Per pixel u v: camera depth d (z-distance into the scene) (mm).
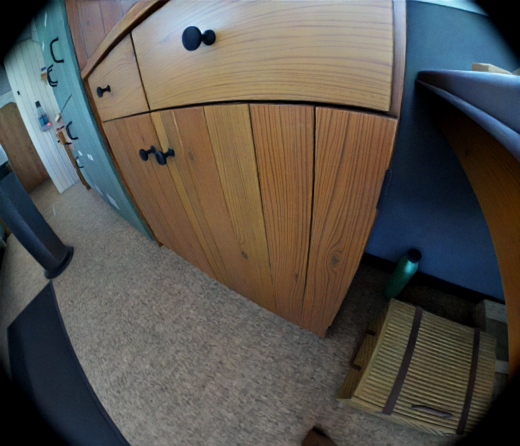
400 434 293
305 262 359
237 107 240
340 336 600
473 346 284
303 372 527
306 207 280
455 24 191
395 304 451
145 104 344
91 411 369
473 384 214
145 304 763
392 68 124
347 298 706
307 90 181
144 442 332
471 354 274
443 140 381
